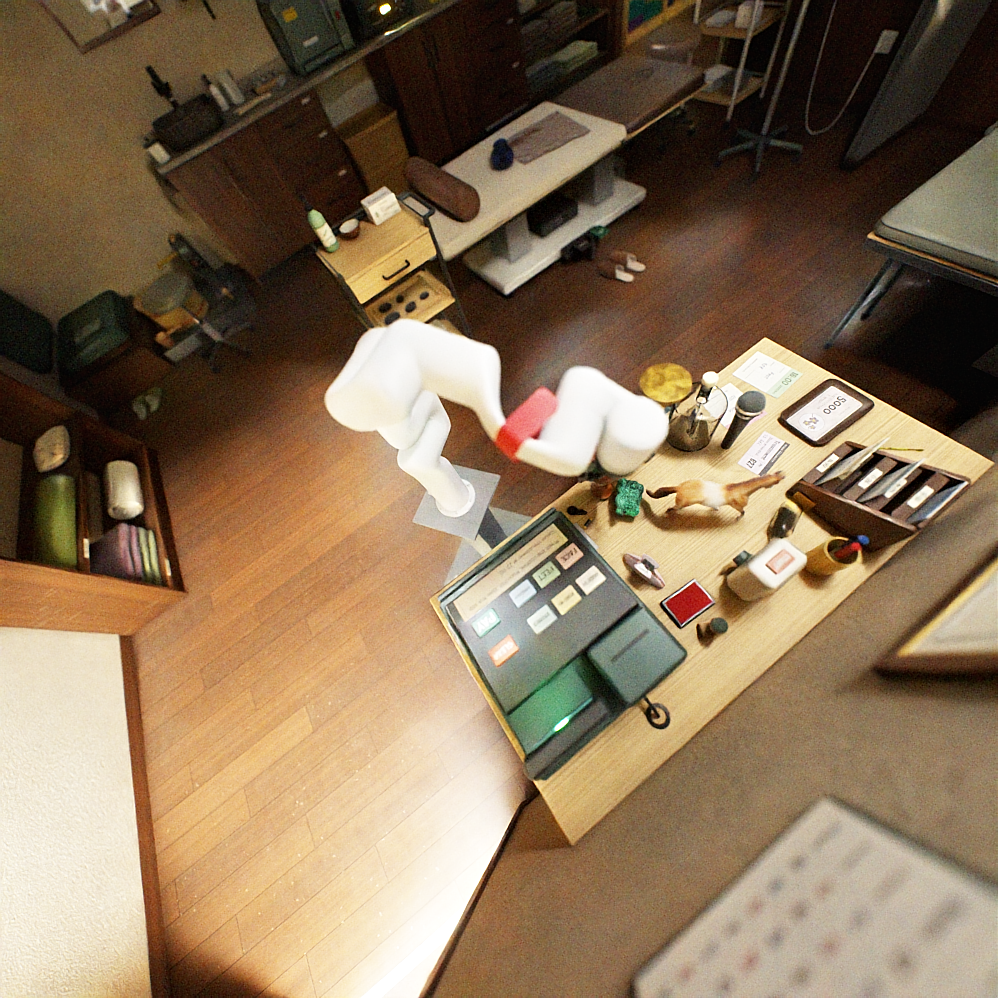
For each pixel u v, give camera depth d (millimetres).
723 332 1956
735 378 939
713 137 2708
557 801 656
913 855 218
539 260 2369
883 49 2224
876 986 179
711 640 709
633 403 449
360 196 3129
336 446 2202
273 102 2491
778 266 2065
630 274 2289
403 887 1264
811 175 2318
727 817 388
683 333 2009
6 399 1922
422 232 1520
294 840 1391
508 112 3337
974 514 600
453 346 477
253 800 1480
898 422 807
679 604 735
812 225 2140
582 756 676
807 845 278
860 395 838
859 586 698
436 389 503
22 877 1169
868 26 2230
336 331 2685
